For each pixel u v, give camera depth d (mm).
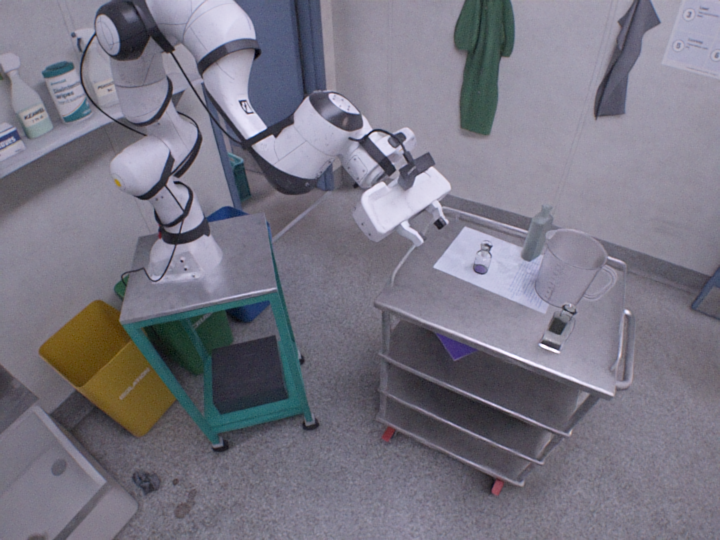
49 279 1344
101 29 532
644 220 2086
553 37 1772
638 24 1487
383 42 2249
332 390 1760
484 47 1947
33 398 1393
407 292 1032
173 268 996
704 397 1615
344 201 2938
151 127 818
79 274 1458
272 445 1564
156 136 820
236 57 557
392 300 1012
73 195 1335
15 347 1279
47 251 1306
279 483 1446
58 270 1369
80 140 1287
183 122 845
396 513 1357
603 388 795
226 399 1382
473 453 1369
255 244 1135
